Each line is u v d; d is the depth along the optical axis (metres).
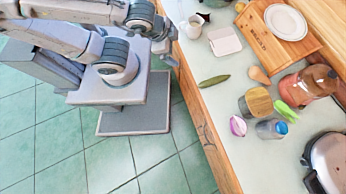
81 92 0.744
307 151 0.740
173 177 1.360
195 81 0.913
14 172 1.304
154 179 1.345
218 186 1.237
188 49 1.003
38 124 1.472
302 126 0.838
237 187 0.702
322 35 0.914
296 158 0.768
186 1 1.190
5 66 1.696
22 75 1.666
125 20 0.450
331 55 0.895
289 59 0.831
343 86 0.863
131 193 1.294
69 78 0.701
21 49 0.532
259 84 0.929
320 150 0.712
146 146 1.450
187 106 1.519
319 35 0.923
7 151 1.365
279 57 0.873
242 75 0.947
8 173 1.299
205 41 1.039
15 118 1.482
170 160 1.414
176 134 1.511
